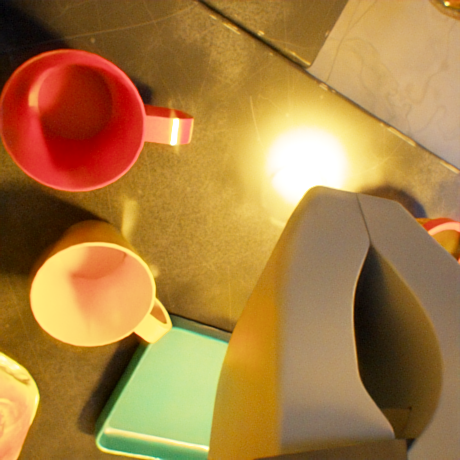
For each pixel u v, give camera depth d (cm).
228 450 12.7
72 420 39.6
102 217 33.1
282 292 10.9
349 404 9.4
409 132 137.6
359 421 9.3
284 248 12.2
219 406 15.5
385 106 132.1
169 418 41.8
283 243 12.4
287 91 32.9
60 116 29.4
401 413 10.9
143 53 29.4
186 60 30.3
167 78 30.4
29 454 39.8
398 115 134.4
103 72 26.4
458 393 10.1
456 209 41.2
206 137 32.7
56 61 24.9
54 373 37.2
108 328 30.7
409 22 124.0
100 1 27.7
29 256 32.8
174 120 26.3
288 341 10.0
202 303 38.2
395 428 10.7
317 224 13.1
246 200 35.5
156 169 32.7
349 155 36.2
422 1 122.6
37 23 27.3
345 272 11.8
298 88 33.0
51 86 28.5
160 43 29.5
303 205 13.8
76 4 27.4
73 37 28.1
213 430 15.7
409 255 12.9
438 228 34.8
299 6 30.7
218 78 31.3
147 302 30.0
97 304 32.5
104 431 40.2
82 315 31.3
